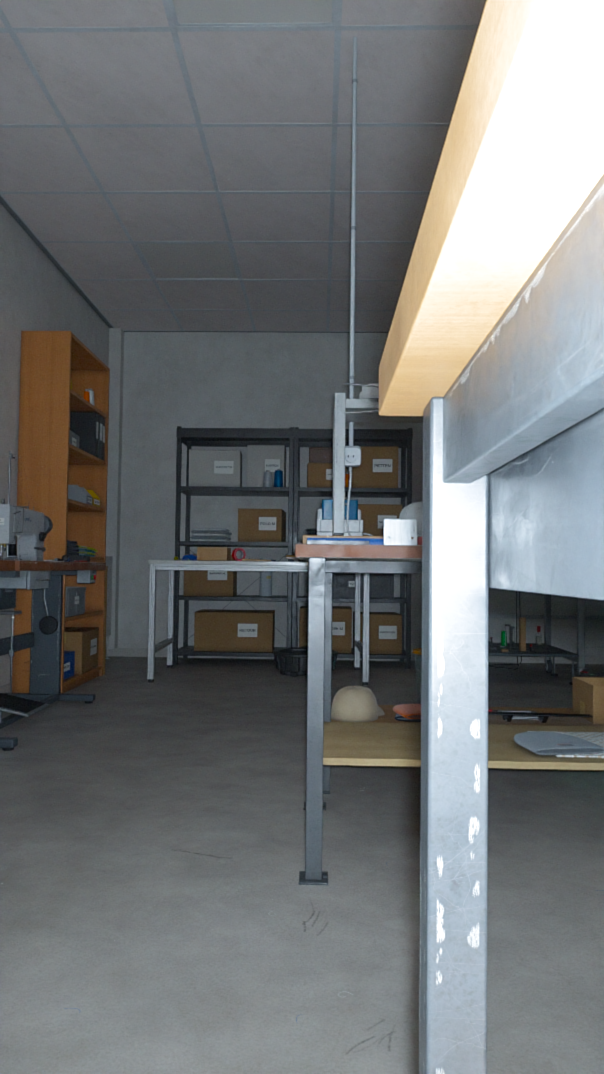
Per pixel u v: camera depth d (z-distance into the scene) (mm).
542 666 5913
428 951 501
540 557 391
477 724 505
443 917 501
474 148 223
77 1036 1192
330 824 2195
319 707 1803
